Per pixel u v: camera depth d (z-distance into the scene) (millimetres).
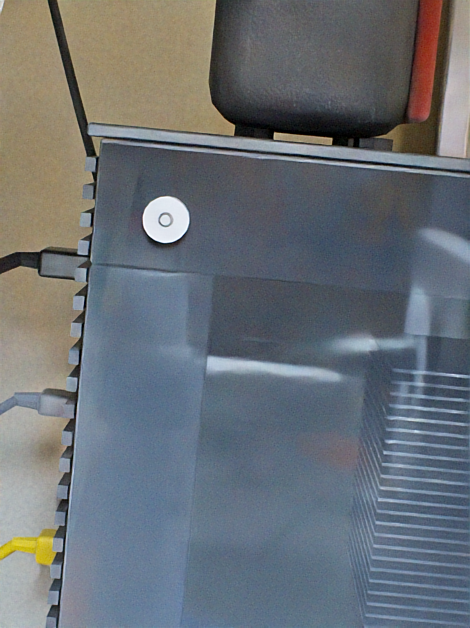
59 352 734
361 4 444
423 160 436
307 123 453
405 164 436
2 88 721
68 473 468
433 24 451
